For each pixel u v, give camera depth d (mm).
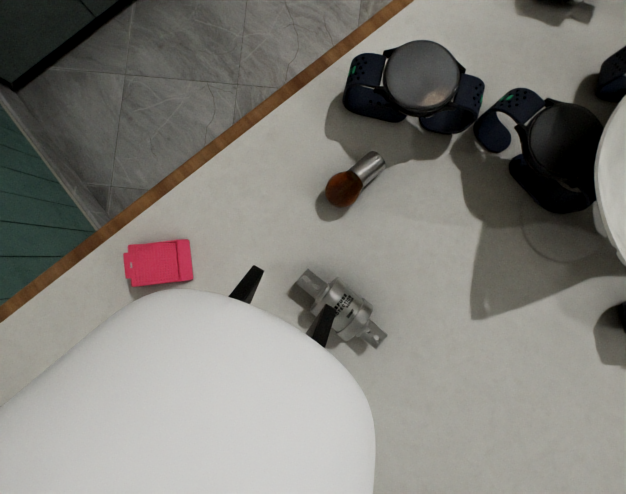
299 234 206
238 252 206
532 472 196
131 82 1166
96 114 1163
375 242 204
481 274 202
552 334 200
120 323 60
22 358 206
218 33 1167
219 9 1171
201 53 1165
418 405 199
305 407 54
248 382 52
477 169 205
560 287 201
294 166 207
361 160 193
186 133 1153
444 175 205
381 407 200
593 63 206
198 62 1164
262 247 206
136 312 63
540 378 199
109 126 1160
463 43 209
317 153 208
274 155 208
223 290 205
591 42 207
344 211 206
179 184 209
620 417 197
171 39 1169
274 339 62
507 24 209
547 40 208
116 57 1171
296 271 205
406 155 206
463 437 198
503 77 207
